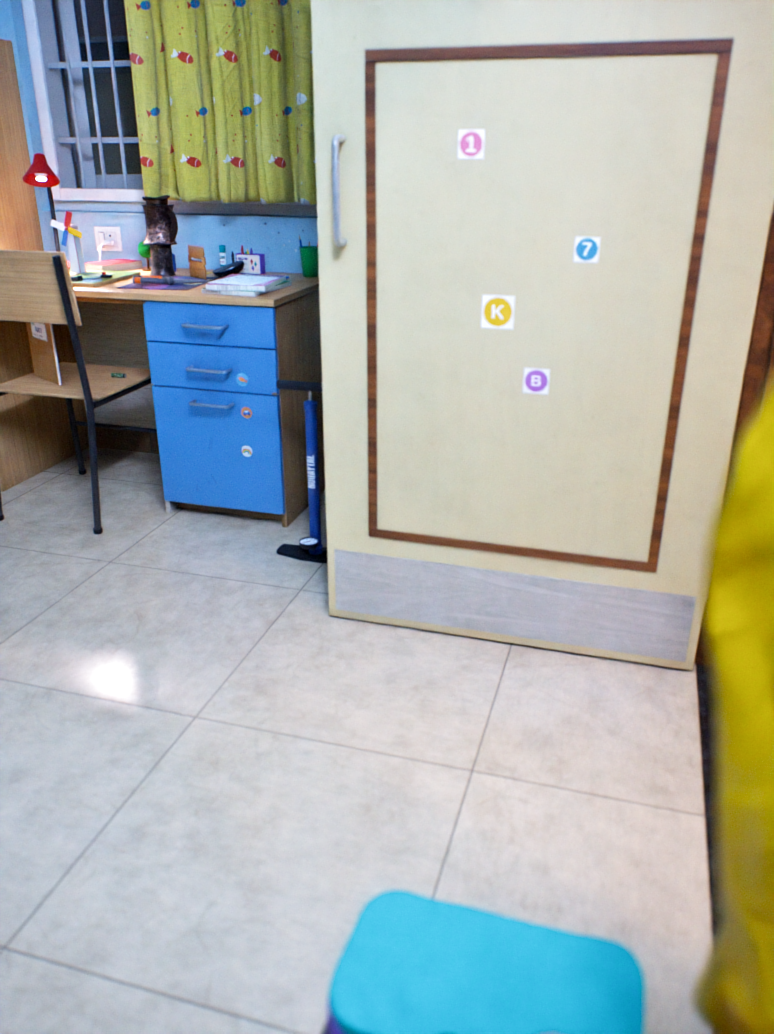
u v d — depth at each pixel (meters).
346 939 1.307
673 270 1.651
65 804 1.575
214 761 1.687
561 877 1.419
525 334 1.780
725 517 0.439
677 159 1.576
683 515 1.833
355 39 1.654
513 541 1.971
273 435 2.592
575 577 1.961
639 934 1.316
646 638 1.968
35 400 3.117
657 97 1.547
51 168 3.091
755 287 1.622
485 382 1.844
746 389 1.737
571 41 1.552
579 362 1.770
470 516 1.977
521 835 1.506
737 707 0.448
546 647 2.054
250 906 1.364
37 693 1.896
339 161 1.752
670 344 1.705
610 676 1.961
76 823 1.531
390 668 1.990
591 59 1.554
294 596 2.310
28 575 2.422
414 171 1.717
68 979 1.243
